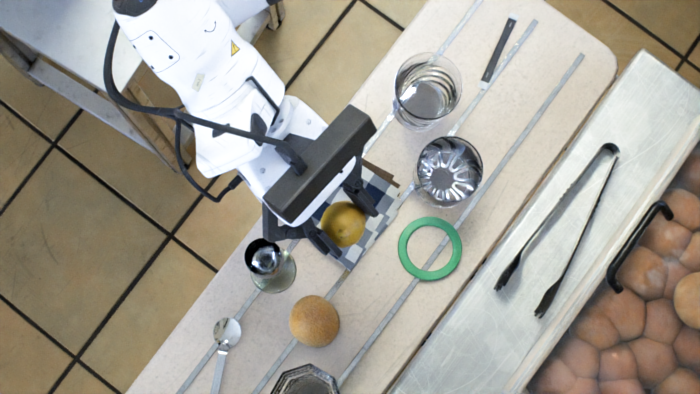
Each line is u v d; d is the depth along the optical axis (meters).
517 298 1.380
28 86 2.357
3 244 2.305
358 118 1.087
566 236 1.391
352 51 2.360
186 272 2.292
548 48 1.493
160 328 2.275
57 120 2.344
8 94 2.354
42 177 2.326
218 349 1.436
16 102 2.352
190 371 1.432
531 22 1.496
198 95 1.083
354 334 1.437
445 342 1.373
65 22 1.678
